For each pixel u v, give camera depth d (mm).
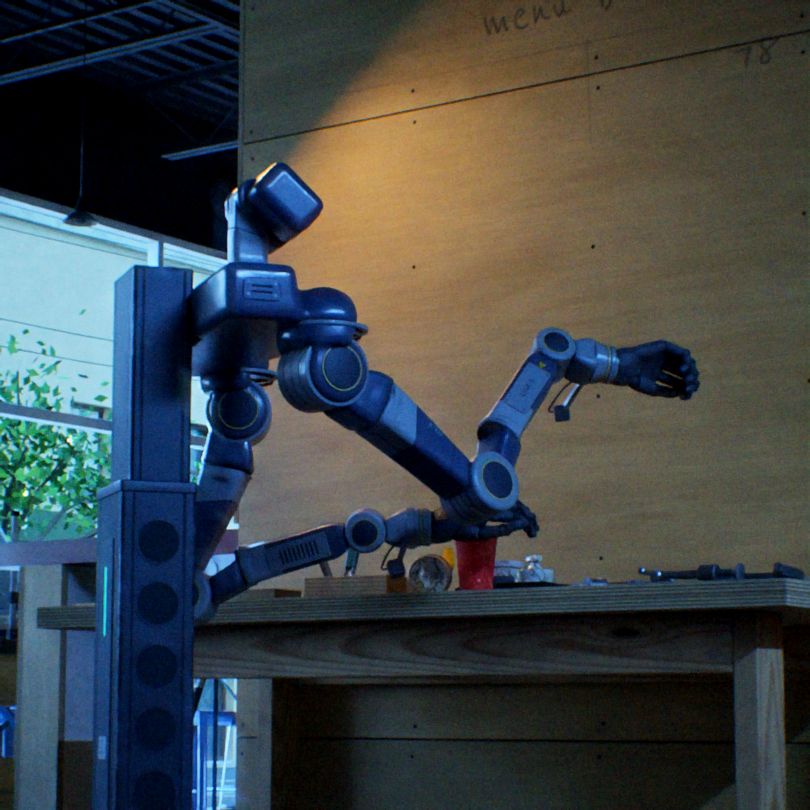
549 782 3772
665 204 3761
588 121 3875
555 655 3166
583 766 3735
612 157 3836
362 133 4182
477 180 4006
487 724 3861
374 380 2937
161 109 11521
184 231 12088
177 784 2932
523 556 3855
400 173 4116
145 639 2941
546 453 3850
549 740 3794
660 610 3014
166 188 11985
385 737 3991
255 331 2955
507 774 3825
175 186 12052
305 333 2885
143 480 2967
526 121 3955
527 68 3967
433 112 4085
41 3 10331
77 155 11398
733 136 3695
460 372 3981
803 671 3462
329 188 4216
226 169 12445
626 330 3779
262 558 3261
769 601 2889
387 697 3998
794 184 3616
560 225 3886
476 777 3863
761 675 2979
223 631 3550
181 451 3008
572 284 3857
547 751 3781
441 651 3287
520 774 3809
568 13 3926
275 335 2985
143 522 2961
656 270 3757
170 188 12014
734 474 3623
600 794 3708
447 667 3277
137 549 2952
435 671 3290
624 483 3748
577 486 3804
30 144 11106
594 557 3767
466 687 3896
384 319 4100
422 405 4024
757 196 3655
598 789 3712
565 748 3760
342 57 4233
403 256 4089
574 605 3069
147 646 2940
